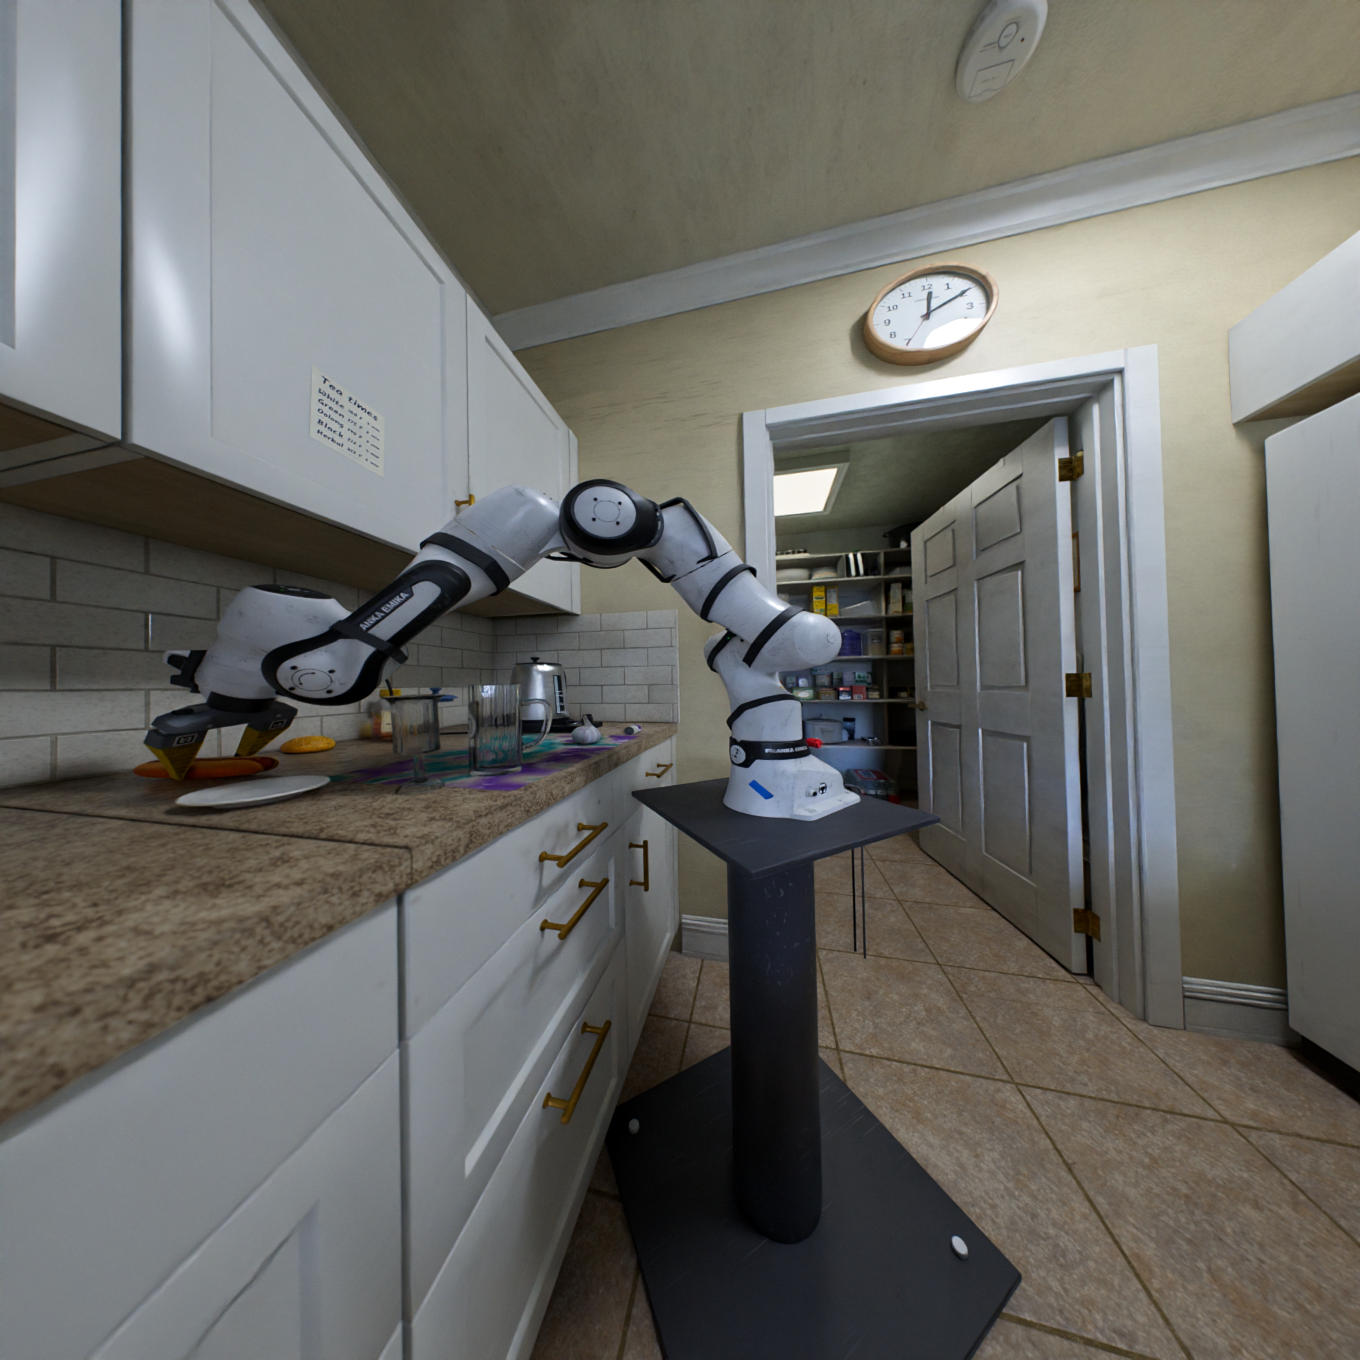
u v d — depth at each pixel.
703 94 0.772
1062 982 1.011
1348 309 0.695
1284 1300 0.490
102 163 0.340
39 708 0.476
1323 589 0.736
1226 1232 0.551
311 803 0.381
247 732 0.524
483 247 1.036
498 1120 0.368
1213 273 0.880
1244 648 0.862
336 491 0.528
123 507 0.472
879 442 1.896
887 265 1.034
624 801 0.718
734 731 0.601
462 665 1.156
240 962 0.184
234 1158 0.187
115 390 0.344
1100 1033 0.863
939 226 0.977
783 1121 0.540
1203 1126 0.682
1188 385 0.888
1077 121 0.815
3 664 0.454
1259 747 0.855
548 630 1.241
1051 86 0.767
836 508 2.606
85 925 0.186
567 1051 0.494
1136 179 0.888
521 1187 0.410
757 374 1.108
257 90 0.453
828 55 0.726
